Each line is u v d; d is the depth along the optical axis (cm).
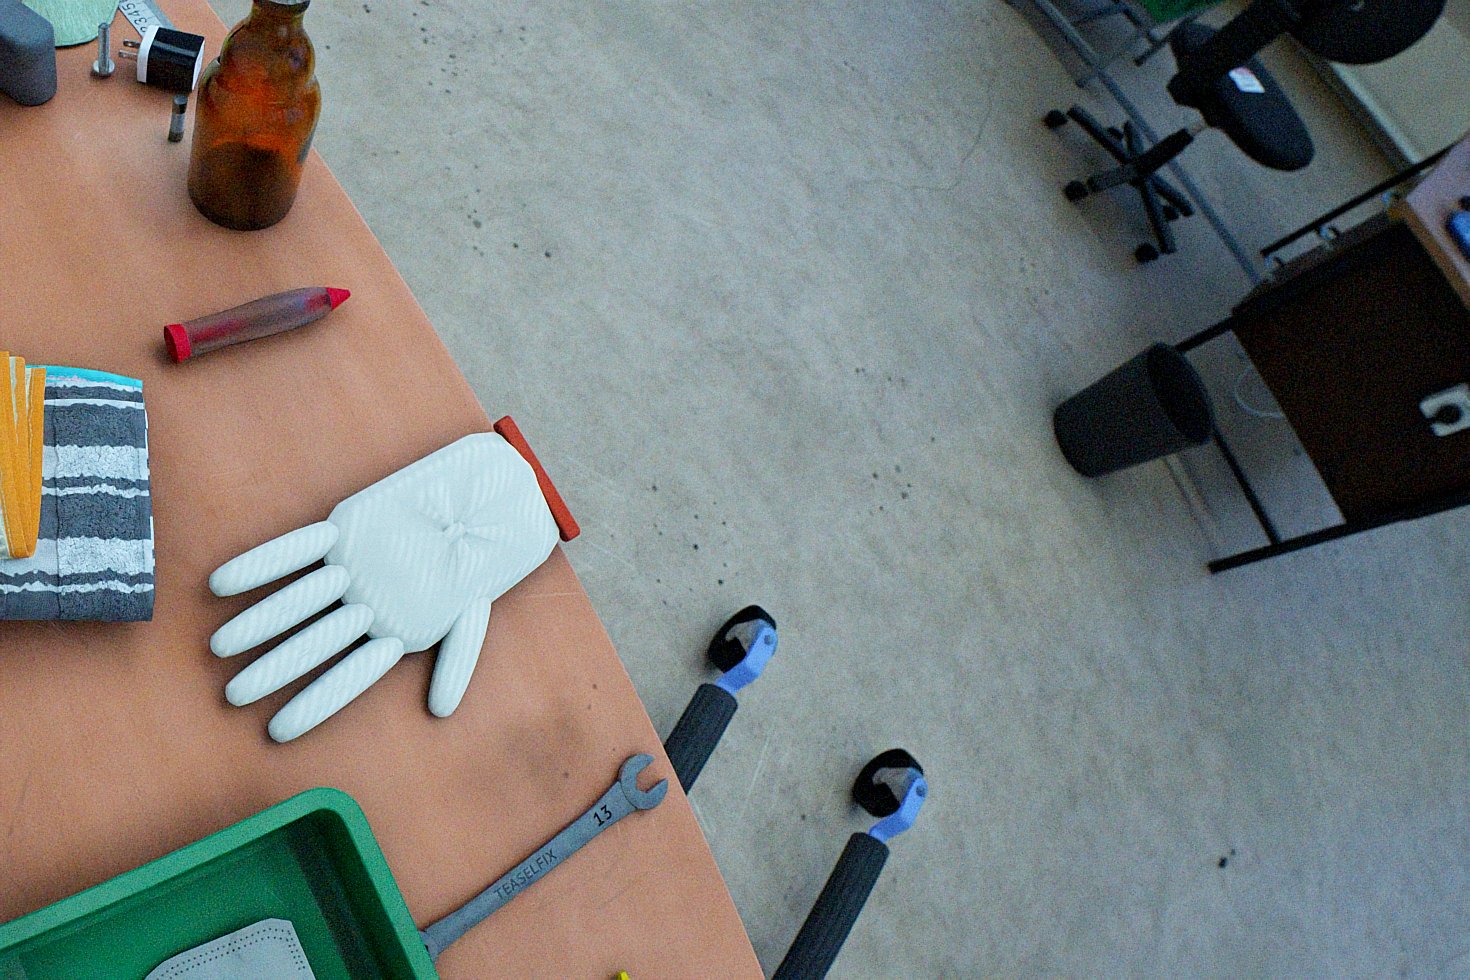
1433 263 80.6
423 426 53.5
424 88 169.3
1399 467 93.4
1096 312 155.7
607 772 46.8
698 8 181.0
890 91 175.3
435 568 48.5
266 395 54.2
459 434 53.3
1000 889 117.1
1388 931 105.0
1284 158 118.7
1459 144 85.5
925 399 147.5
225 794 47.0
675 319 152.4
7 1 57.0
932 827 121.6
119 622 50.0
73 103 61.6
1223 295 159.2
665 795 46.3
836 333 152.0
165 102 61.5
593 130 166.7
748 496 141.2
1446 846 109.3
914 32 183.8
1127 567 135.2
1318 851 112.6
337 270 57.0
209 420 53.7
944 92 176.6
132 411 49.6
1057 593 134.0
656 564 137.7
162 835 46.4
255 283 56.6
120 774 47.4
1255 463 142.8
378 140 164.6
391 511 49.2
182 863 41.3
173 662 49.3
